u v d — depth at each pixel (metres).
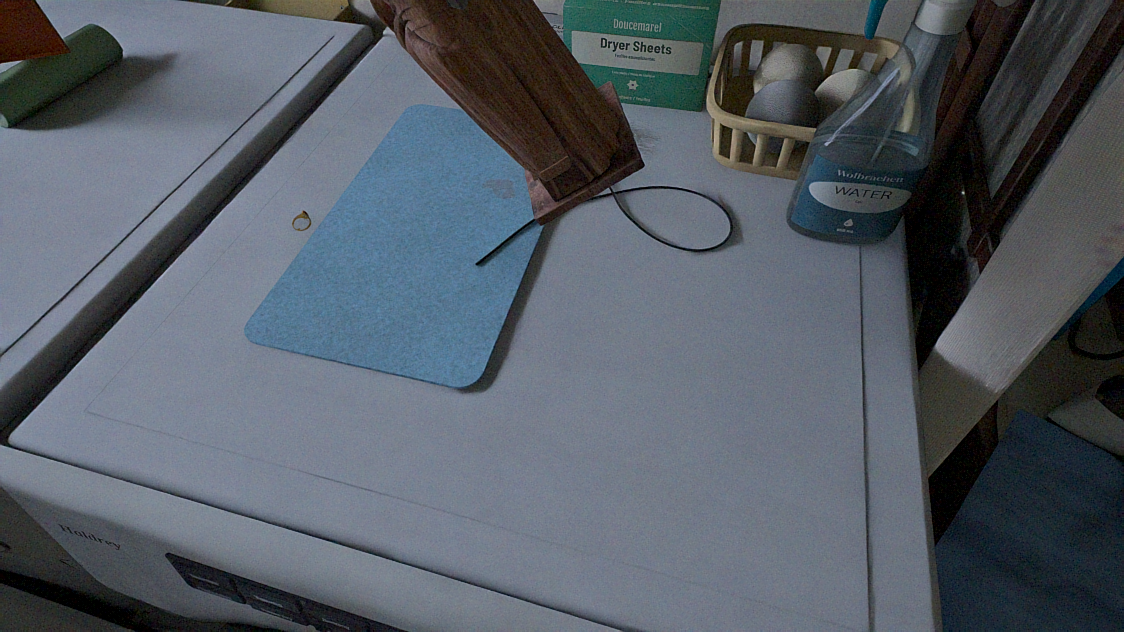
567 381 0.495
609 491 0.436
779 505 0.427
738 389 0.486
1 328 0.536
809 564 0.402
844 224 0.561
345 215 0.621
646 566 0.403
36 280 0.571
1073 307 0.418
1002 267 0.430
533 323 0.533
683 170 0.659
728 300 0.544
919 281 0.713
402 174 0.660
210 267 0.586
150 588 0.526
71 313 0.546
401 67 0.806
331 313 0.540
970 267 0.581
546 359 0.509
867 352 0.507
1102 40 0.405
